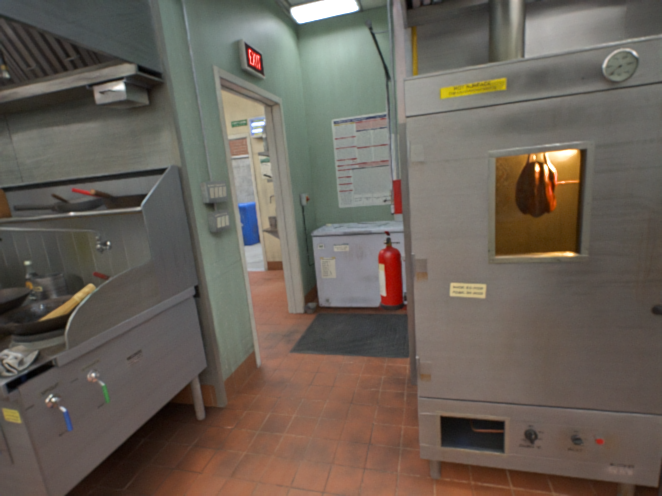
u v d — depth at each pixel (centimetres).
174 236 185.4
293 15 335.7
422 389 142.0
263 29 297.1
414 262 130.2
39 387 121.0
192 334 199.8
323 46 374.0
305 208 385.4
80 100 198.0
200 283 205.0
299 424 199.9
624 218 111.0
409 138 122.0
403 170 198.1
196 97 205.8
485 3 161.9
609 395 124.2
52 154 211.4
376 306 356.9
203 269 206.3
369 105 375.5
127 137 195.4
